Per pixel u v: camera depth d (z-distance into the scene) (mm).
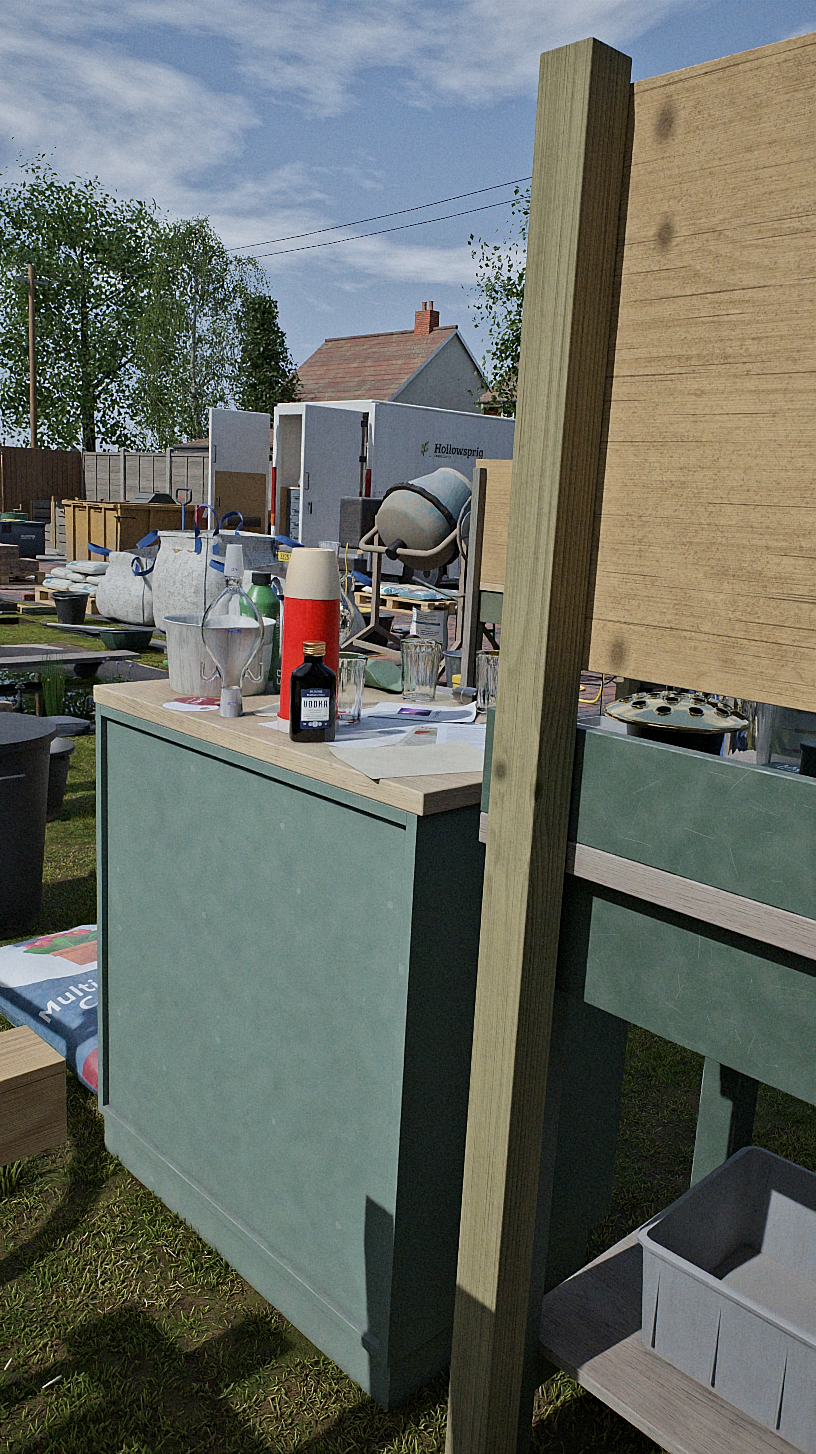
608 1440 1452
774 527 926
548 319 1001
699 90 936
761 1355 1221
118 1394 1483
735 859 990
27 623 9325
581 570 1060
